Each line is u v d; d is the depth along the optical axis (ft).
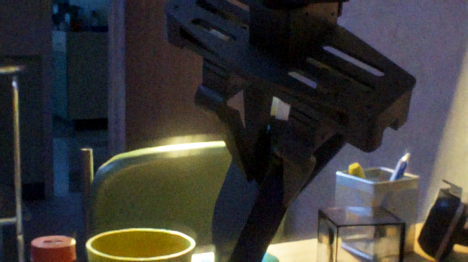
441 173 5.548
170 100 8.485
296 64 1.341
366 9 6.254
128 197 4.303
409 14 5.772
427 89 5.641
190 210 4.550
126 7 9.644
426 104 5.661
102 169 4.229
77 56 23.527
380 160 6.202
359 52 1.364
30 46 14.081
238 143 1.567
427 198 5.701
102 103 24.097
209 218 4.638
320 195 7.027
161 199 4.422
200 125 7.809
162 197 4.423
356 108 1.254
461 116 5.329
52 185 14.589
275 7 1.270
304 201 7.280
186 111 8.107
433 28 5.538
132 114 9.625
